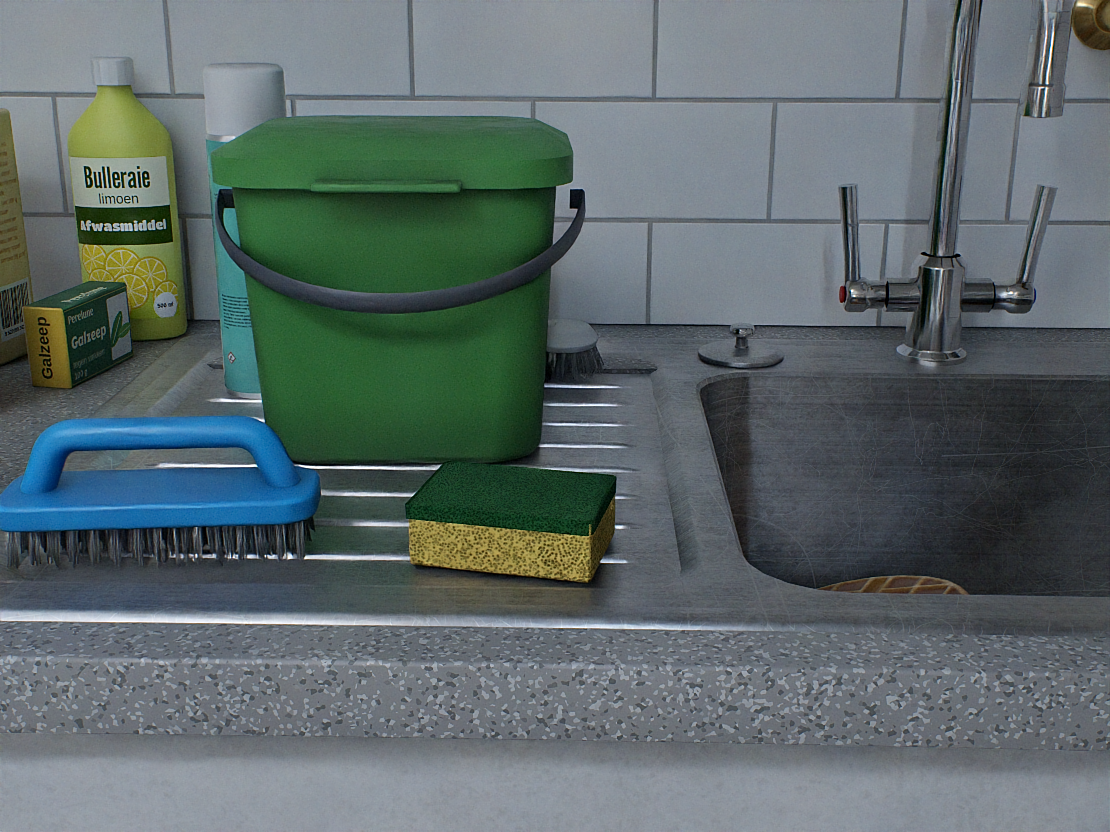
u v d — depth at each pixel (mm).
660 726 576
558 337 983
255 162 730
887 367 1012
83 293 985
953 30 959
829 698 570
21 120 1106
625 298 1140
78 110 1102
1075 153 1093
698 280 1133
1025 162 1096
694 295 1137
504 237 758
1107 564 1029
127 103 1037
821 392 1000
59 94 1099
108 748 627
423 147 740
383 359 782
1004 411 1001
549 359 989
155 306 1078
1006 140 1091
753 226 1118
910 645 587
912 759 618
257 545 664
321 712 578
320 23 1076
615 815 631
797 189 1108
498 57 1081
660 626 601
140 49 1086
